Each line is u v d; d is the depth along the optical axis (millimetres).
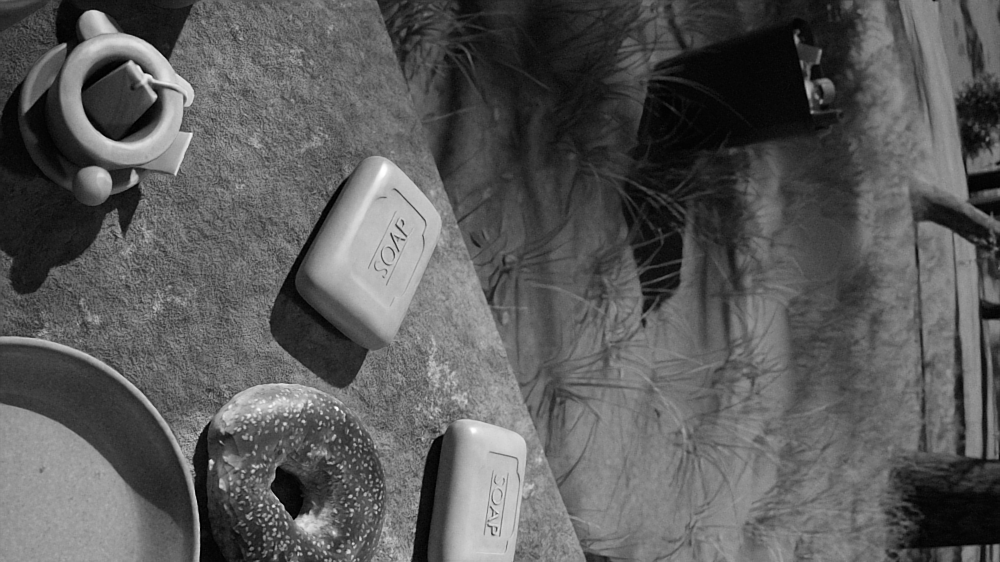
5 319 243
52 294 259
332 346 373
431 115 1521
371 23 417
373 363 394
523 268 1682
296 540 309
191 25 321
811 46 2262
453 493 402
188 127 317
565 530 519
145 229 295
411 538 400
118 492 267
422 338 426
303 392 332
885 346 5226
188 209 314
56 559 242
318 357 365
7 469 232
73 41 262
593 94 2068
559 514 515
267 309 343
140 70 263
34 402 245
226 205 330
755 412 2755
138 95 264
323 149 381
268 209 349
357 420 354
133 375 284
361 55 409
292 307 355
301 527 322
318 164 377
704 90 2330
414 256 391
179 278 307
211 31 329
